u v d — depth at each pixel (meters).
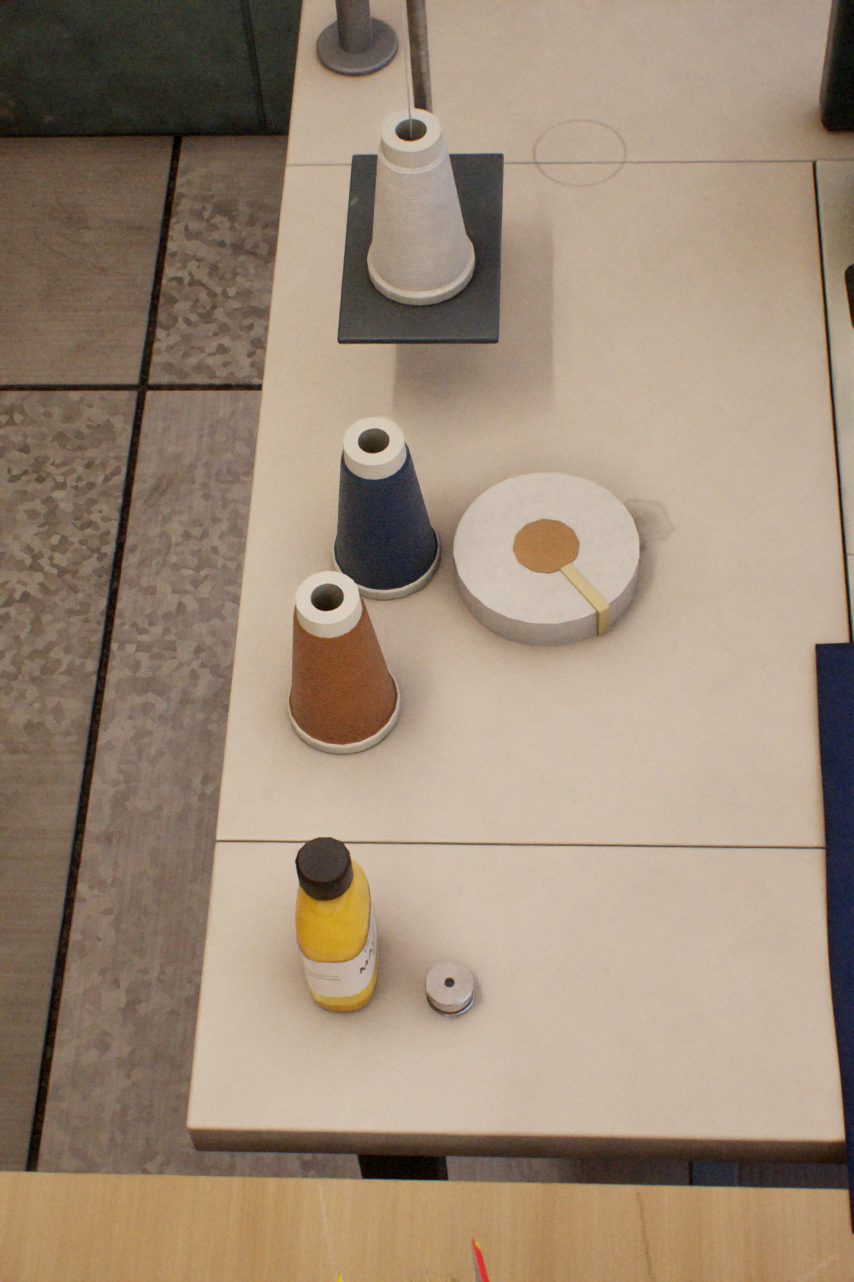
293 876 1.248
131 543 2.374
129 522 2.390
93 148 2.708
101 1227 1.142
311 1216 1.139
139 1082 2.035
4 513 2.405
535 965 1.211
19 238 2.631
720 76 1.585
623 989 1.200
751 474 1.388
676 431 1.409
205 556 2.360
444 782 1.277
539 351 1.452
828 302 1.459
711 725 1.289
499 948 1.217
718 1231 1.125
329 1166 1.982
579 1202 1.136
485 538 1.340
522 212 1.521
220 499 2.401
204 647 2.296
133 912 2.131
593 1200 1.137
